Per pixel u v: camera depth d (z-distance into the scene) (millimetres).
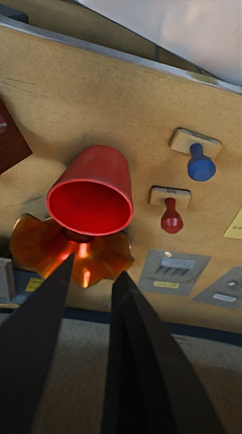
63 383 605
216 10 334
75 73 288
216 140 338
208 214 433
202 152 311
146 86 295
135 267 553
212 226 453
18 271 564
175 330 729
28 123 332
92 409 594
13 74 292
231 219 439
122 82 293
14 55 278
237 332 770
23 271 567
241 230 454
